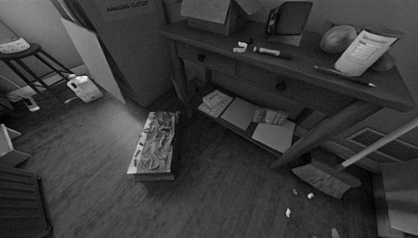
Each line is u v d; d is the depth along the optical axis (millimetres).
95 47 779
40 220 607
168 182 794
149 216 685
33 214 601
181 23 636
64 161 875
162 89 1274
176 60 677
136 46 890
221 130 1048
